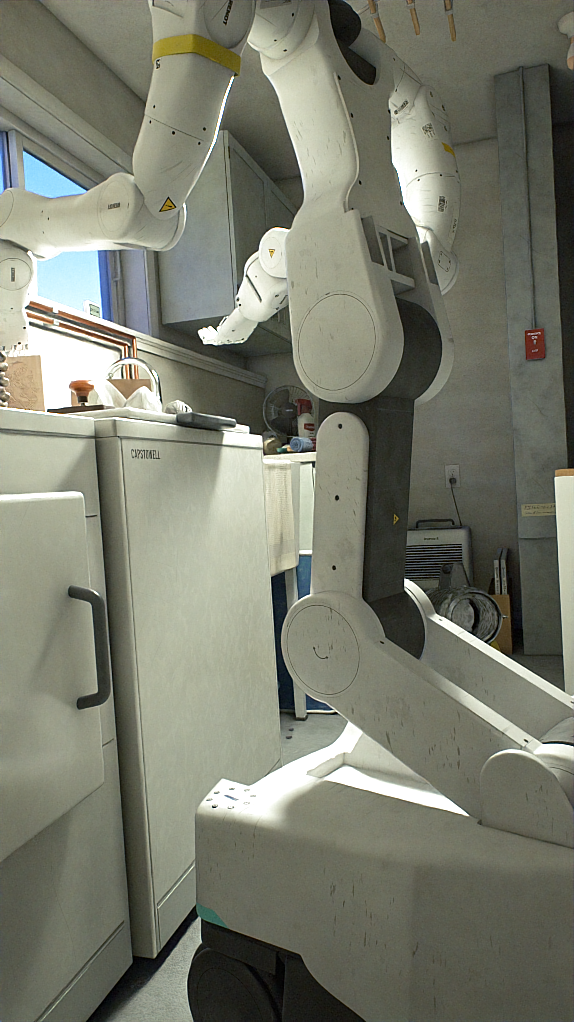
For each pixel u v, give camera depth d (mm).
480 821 872
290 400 3808
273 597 2505
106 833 1144
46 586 977
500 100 3016
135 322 3009
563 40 2803
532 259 3013
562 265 3525
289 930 873
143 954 1212
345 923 836
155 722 1246
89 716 1057
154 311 3019
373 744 1234
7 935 924
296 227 1002
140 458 1241
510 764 831
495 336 3635
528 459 3060
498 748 868
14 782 900
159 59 896
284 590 2539
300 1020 861
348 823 883
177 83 891
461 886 788
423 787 1156
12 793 895
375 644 969
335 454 1028
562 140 3495
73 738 1018
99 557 1162
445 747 912
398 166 1210
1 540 898
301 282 1003
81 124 2569
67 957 1036
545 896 763
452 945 781
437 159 1158
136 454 1228
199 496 1458
